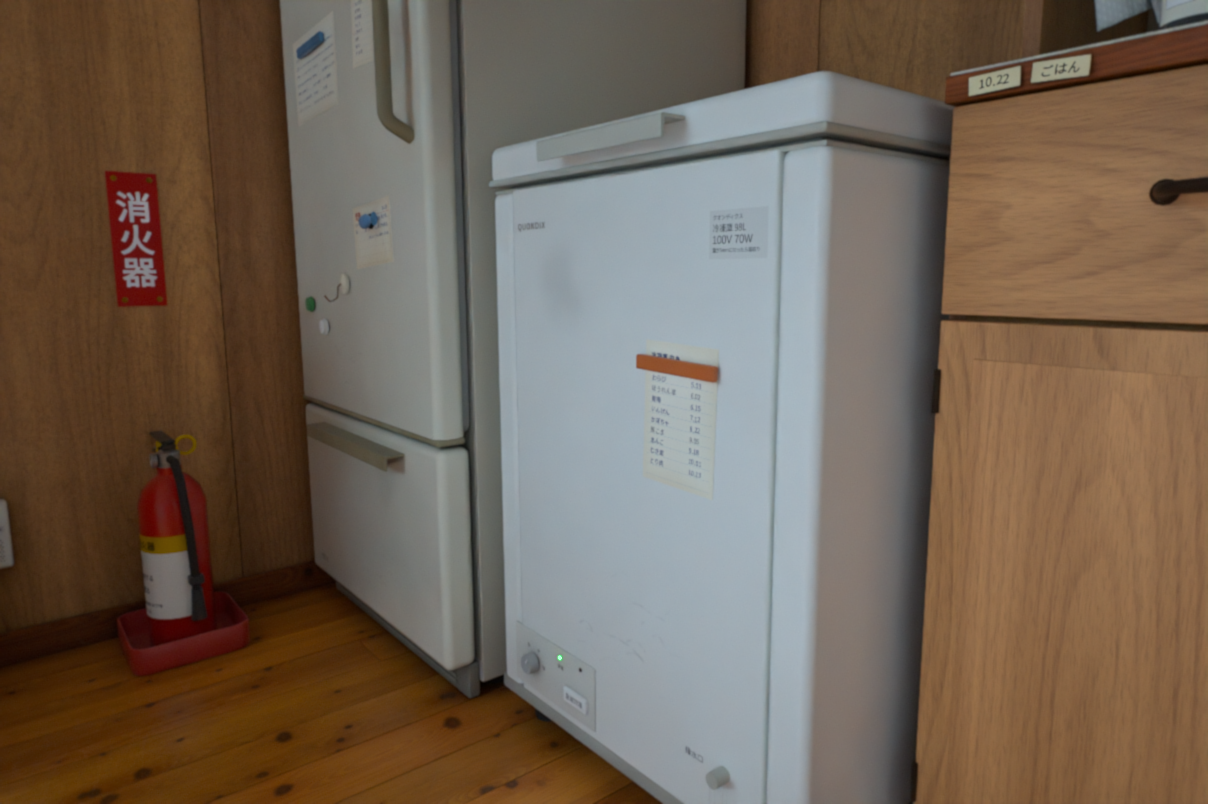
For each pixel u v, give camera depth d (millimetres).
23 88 1303
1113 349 655
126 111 1397
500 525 1236
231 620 1532
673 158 829
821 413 717
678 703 899
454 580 1194
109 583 1462
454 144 1127
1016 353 716
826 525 739
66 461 1398
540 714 1195
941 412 777
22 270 1328
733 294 775
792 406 733
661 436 877
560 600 1068
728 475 804
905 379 801
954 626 789
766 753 809
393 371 1246
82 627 1435
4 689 1292
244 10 1499
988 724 770
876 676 830
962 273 748
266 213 1565
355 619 1549
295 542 1675
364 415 1361
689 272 819
